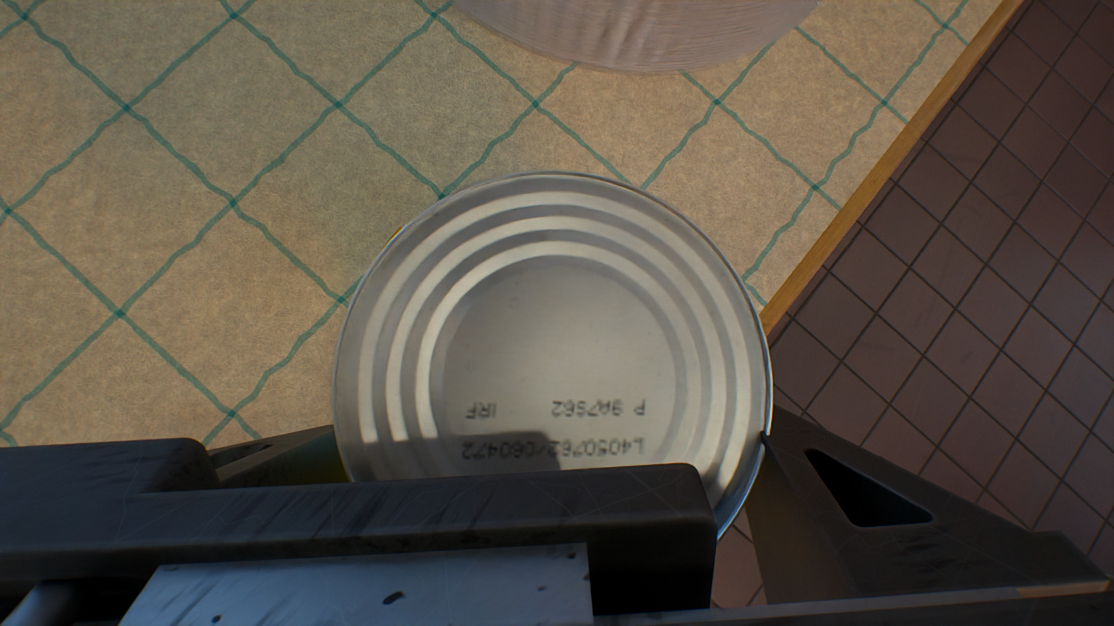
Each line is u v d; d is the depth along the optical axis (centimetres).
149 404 18.1
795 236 21.7
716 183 21.6
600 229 10.1
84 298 18.3
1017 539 7.4
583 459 9.5
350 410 9.2
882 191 143.9
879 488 8.6
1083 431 140.9
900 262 141.5
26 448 6.5
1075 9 160.6
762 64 22.6
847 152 22.5
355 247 19.6
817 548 7.9
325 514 5.3
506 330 9.6
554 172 10.1
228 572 5.1
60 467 6.1
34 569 5.2
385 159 20.2
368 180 20.0
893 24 23.7
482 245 9.9
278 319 19.0
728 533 126.5
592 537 5.1
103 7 19.8
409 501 5.4
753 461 9.9
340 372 9.3
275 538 5.1
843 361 135.9
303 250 19.4
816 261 22.0
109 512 5.5
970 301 142.3
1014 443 138.2
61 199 18.7
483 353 9.5
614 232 10.2
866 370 136.2
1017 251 146.2
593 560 5.3
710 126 21.9
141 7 20.0
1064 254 147.8
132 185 19.0
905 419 135.7
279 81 20.2
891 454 133.8
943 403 137.4
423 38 21.0
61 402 17.8
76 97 19.2
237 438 18.3
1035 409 140.3
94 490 5.8
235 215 19.3
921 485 8.5
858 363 136.2
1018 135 151.6
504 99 21.1
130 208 18.9
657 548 5.2
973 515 7.9
